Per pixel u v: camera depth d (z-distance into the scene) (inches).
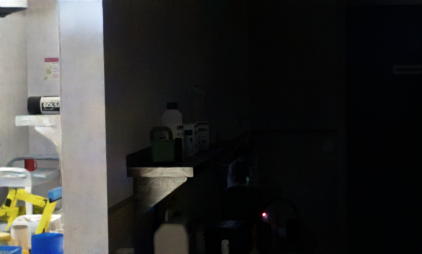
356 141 257.91
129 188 126.48
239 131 238.62
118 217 120.70
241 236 160.00
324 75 254.10
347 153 258.55
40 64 318.00
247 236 164.42
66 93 115.52
